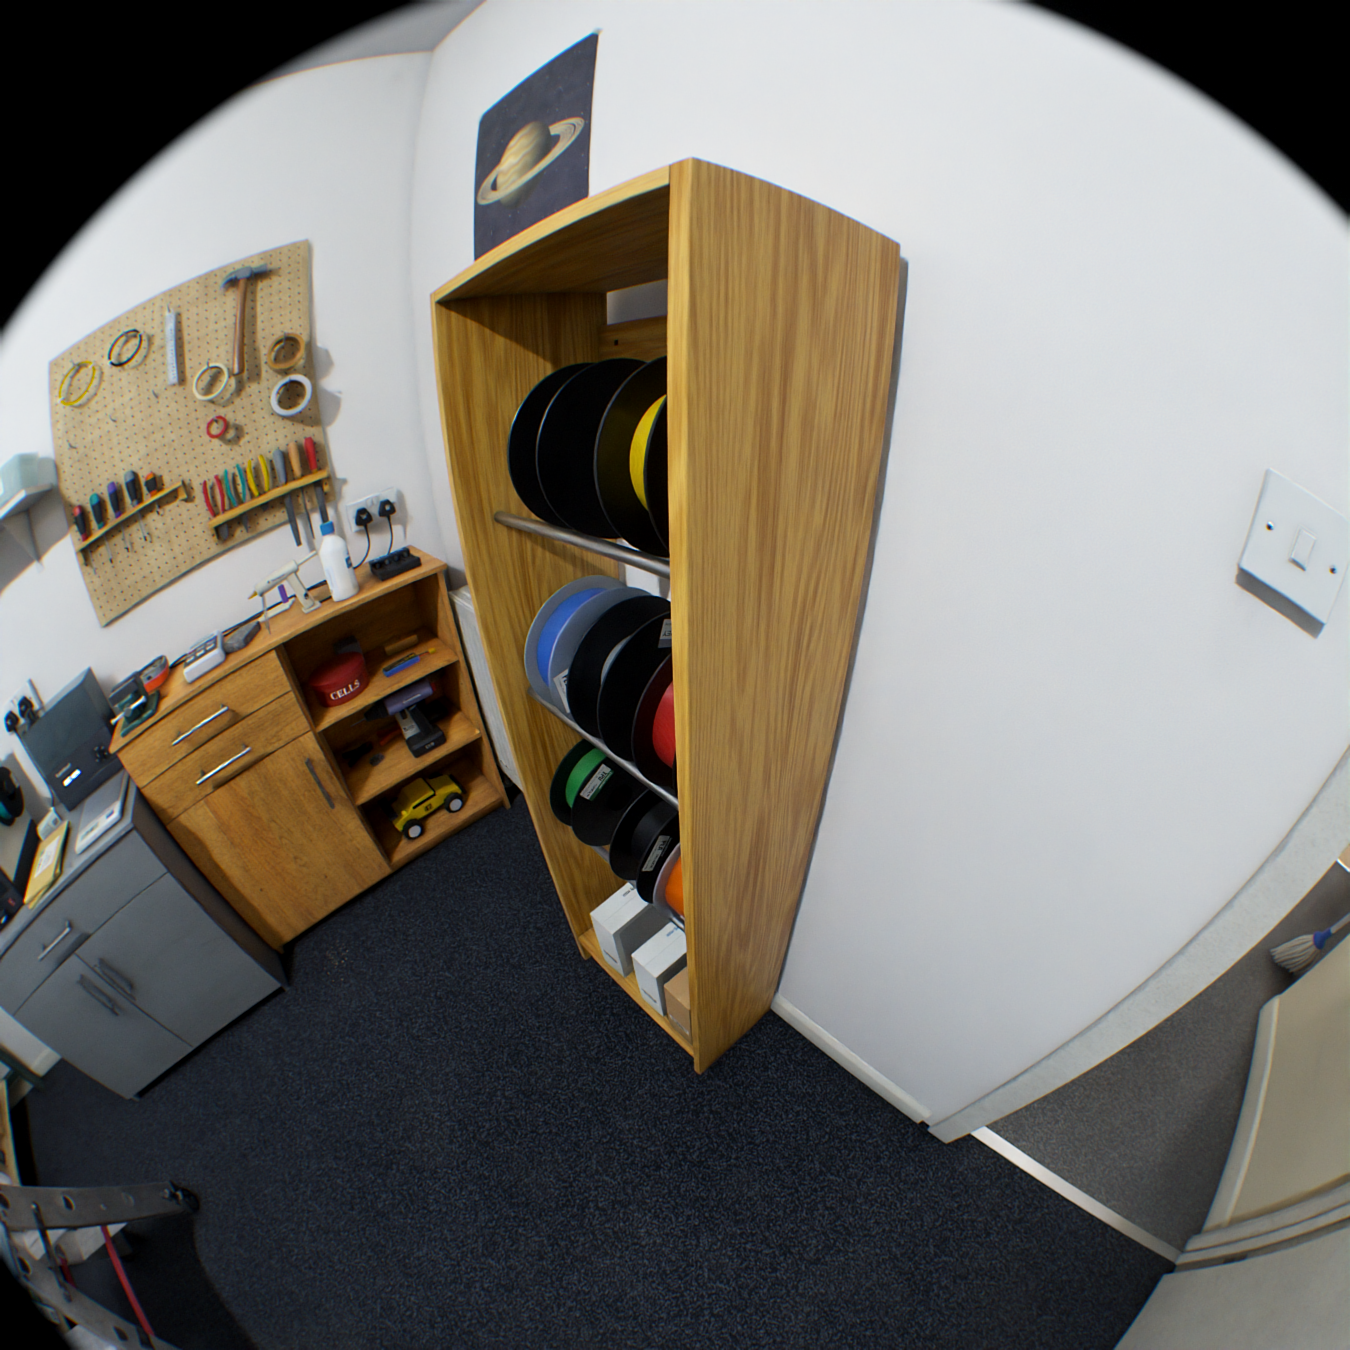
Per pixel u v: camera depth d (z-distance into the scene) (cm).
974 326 28.6
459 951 131.1
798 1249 81.9
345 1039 107.9
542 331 46.4
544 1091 106.2
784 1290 75.0
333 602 97.8
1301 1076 67.1
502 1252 77.1
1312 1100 56.7
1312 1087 59.7
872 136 18.5
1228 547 24.3
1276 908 30.3
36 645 45.5
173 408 50.5
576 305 46.5
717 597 36.8
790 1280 76.7
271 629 90.8
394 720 151.1
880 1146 98.3
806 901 91.1
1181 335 17.2
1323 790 24.0
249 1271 53.0
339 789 117.3
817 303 26.0
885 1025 93.0
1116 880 45.8
